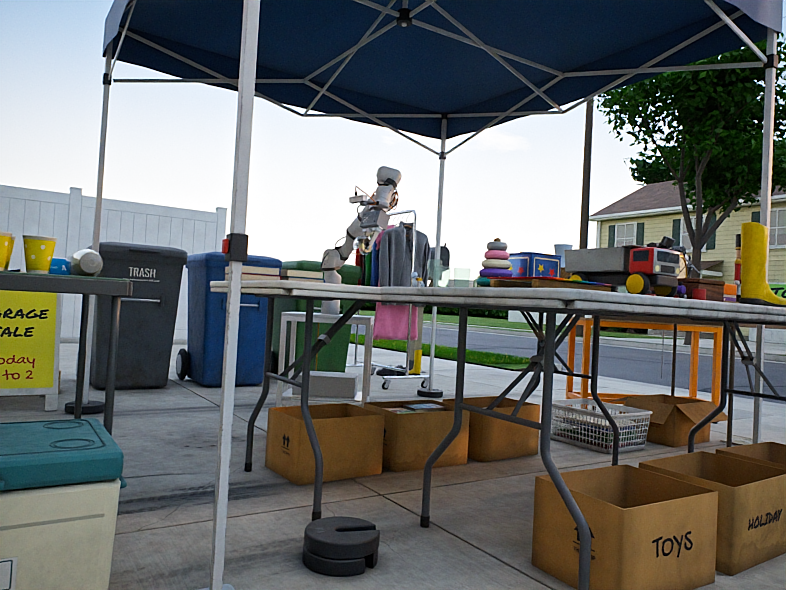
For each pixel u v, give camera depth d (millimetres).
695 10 3015
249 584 1454
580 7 3233
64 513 1143
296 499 2091
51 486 1143
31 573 1118
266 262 4623
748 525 1704
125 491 2078
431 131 4729
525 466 2709
